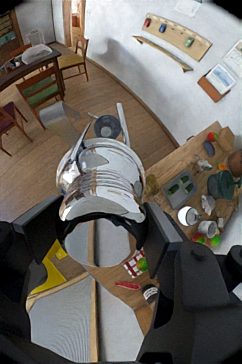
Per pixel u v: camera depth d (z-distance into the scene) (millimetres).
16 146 1219
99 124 184
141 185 90
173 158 580
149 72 1045
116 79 1568
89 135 1392
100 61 1455
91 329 359
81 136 99
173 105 1161
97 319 465
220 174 506
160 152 1514
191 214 465
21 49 649
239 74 309
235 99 512
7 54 897
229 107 615
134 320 377
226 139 592
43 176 1244
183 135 1341
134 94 1541
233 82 415
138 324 340
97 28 778
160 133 1559
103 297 679
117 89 1569
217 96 620
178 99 1044
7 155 1182
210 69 499
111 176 58
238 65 254
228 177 508
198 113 957
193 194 543
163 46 622
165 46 609
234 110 588
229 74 392
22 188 1181
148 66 979
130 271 471
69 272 1141
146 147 1489
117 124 177
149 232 51
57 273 498
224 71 408
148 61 916
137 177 86
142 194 93
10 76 573
